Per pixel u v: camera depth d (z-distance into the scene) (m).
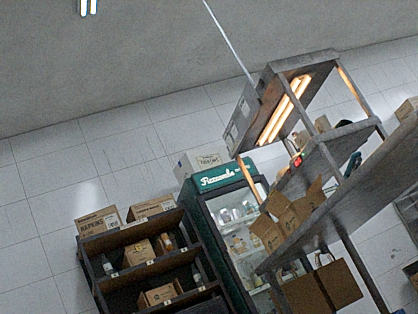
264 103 2.440
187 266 4.167
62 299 3.823
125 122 4.701
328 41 5.403
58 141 4.459
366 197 1.928
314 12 4.762
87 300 3.865
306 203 2.180
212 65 4.835
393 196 2.246
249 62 5.086
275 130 2.790
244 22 4.426
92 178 4.365
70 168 4.363
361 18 5.253
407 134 1.356
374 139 5.254
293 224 2.227
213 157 4.200
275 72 2.219
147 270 3.804
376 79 5.684
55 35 3.522
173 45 4.278
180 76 4.761
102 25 3.660
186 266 4.166
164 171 4.550
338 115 5.298
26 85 3.858
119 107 4.763
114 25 3.720
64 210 4.172
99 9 3.496
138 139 4.646
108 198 4.312
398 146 1.419
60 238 4.052
